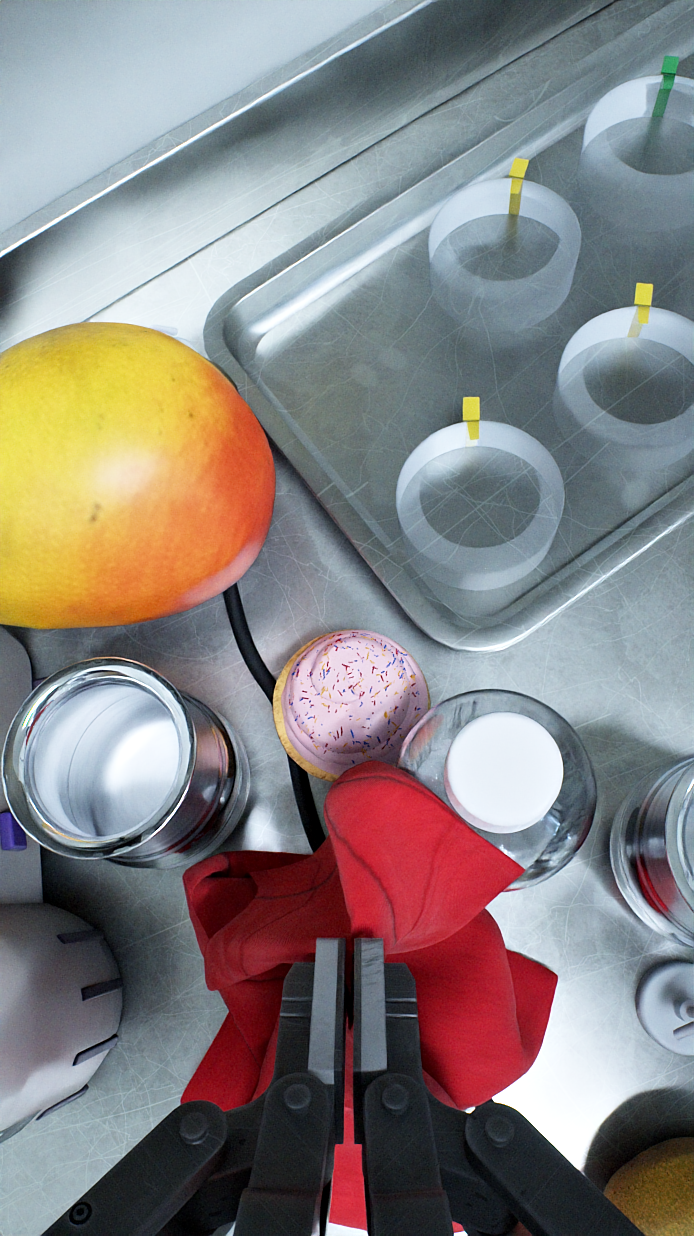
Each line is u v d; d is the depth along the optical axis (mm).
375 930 198
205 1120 146
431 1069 294
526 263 403
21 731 275
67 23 324
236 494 301
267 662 363
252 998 313
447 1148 147
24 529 283
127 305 427
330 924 209
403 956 302
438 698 351
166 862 303
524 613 331
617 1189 271
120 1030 326
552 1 426
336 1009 170
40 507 280
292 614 368
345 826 215
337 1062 159
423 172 399
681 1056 303
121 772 354
